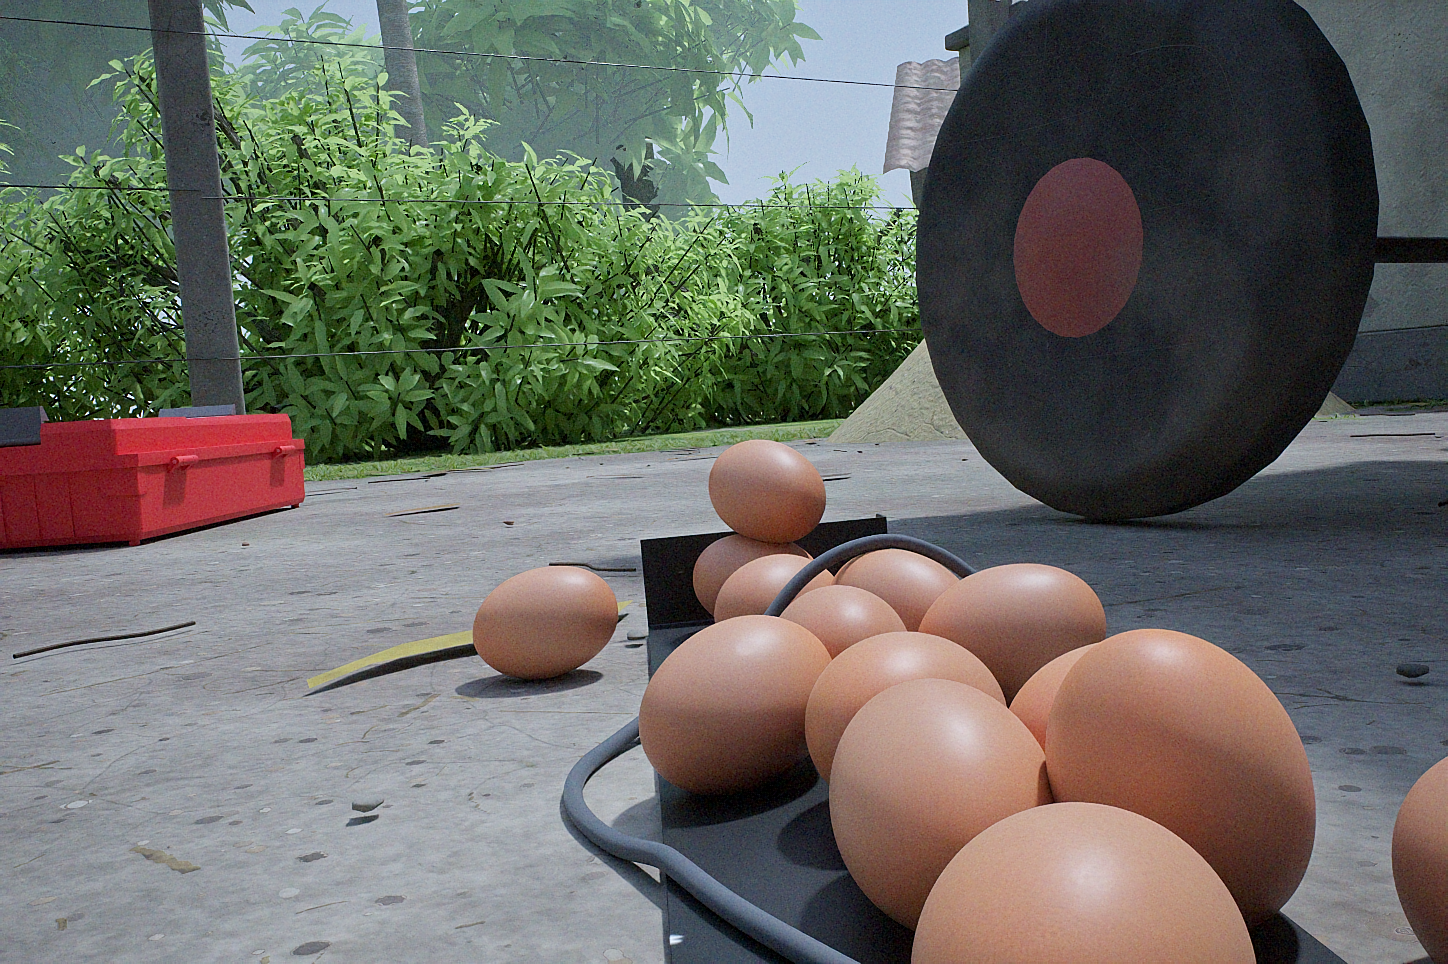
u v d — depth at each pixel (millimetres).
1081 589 353
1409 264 2606
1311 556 644
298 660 541
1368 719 346
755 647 299
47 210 3977
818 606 339
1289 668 410
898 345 6190
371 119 5161
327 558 953
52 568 1019
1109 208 786
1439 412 2124
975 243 908
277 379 4266
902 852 204
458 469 2343
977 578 360
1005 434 889
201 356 2521
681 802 301
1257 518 820
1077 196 808
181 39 2481
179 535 1272
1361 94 2665
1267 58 679
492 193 4084
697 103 14153
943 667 266
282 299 3940
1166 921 139
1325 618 486
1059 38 807
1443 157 2521
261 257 4208
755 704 291
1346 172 663
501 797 327
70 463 1161
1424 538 680
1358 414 2257
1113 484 799
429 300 4220
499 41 12054
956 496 1132
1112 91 778
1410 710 352
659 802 315
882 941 217
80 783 368
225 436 1405
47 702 487
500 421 4027
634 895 256
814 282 6007
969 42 3604
